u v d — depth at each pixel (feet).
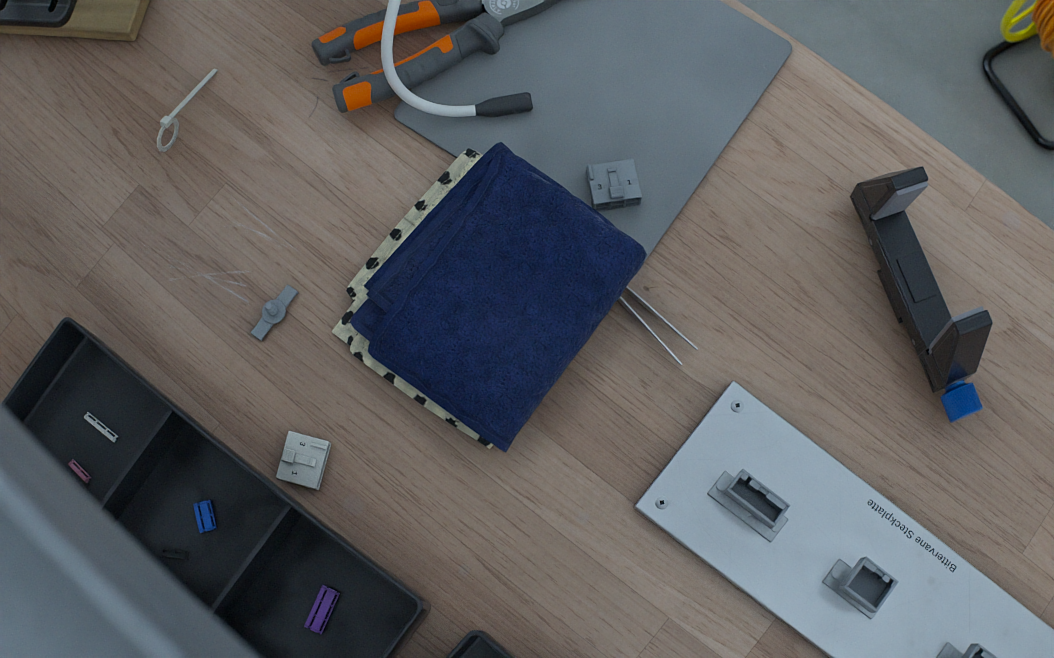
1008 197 2.422
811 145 2.465
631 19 2.545
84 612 0.556
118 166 2.508
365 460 2.314
